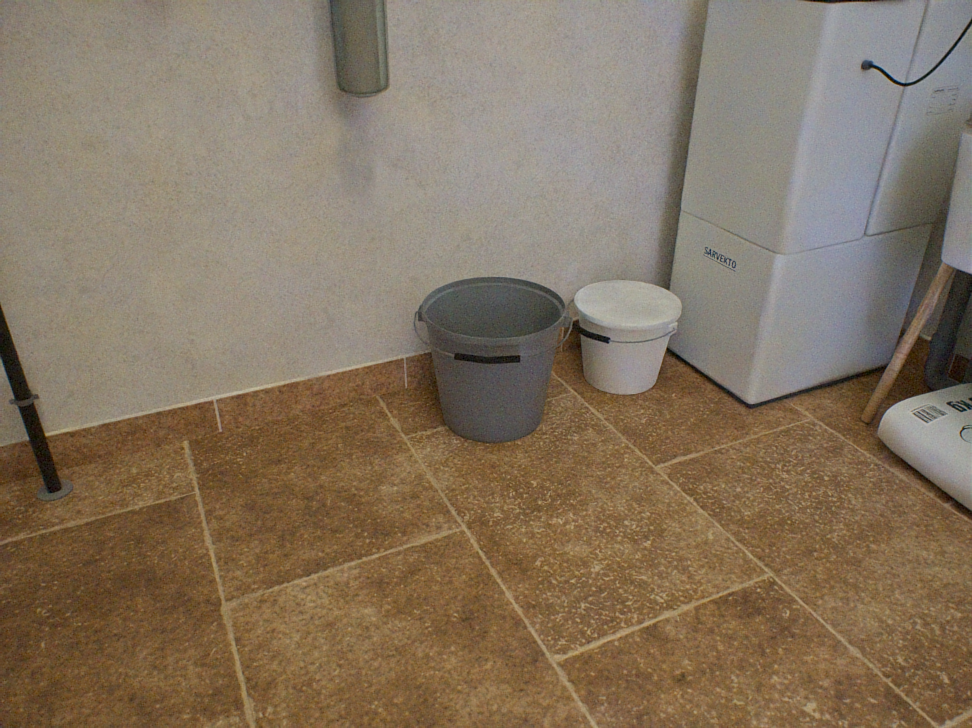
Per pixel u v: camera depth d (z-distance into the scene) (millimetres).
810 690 1078
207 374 1550
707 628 1169
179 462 1521
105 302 1404
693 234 1713
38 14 1178
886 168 1514
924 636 1161
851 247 1572
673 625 1173
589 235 1802
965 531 1359
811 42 1335
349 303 1614
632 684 1083
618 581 1250
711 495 1438
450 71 1485
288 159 1429
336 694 1068
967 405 1491
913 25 1374
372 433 1607
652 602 1212
